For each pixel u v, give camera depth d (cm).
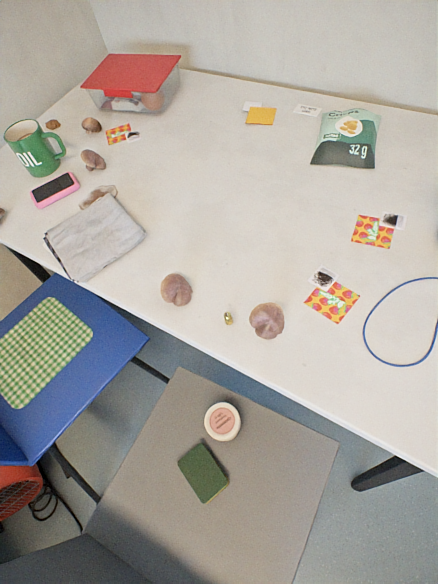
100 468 120.6
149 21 97.8
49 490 119.5
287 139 78.2
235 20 85.3
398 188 66.5
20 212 79.0
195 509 70.5
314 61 82.9
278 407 122.2
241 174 74.7
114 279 65.5
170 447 77.1
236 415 71.4
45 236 73.1
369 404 48.1
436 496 103.0
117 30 105.8
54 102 105.9
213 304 59.6
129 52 109.8
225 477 69.7
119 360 89.6
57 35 99.3
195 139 83.0
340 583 96.4
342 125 71.9
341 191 68.2
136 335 92.5
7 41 89.7
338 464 110.8
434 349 50.5
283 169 73.6
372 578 95.9
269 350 54.1
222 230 67.6
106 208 73.1
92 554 64.8
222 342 55.9
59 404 85.9
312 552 100.7
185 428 78.7
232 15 84.7
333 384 50.1
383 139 73.7
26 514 116.7
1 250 109.6
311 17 76.3
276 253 63.1
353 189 68.0
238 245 65.2
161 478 74.3
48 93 103.3
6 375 92.0
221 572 64.8
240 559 65.3
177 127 86.5
